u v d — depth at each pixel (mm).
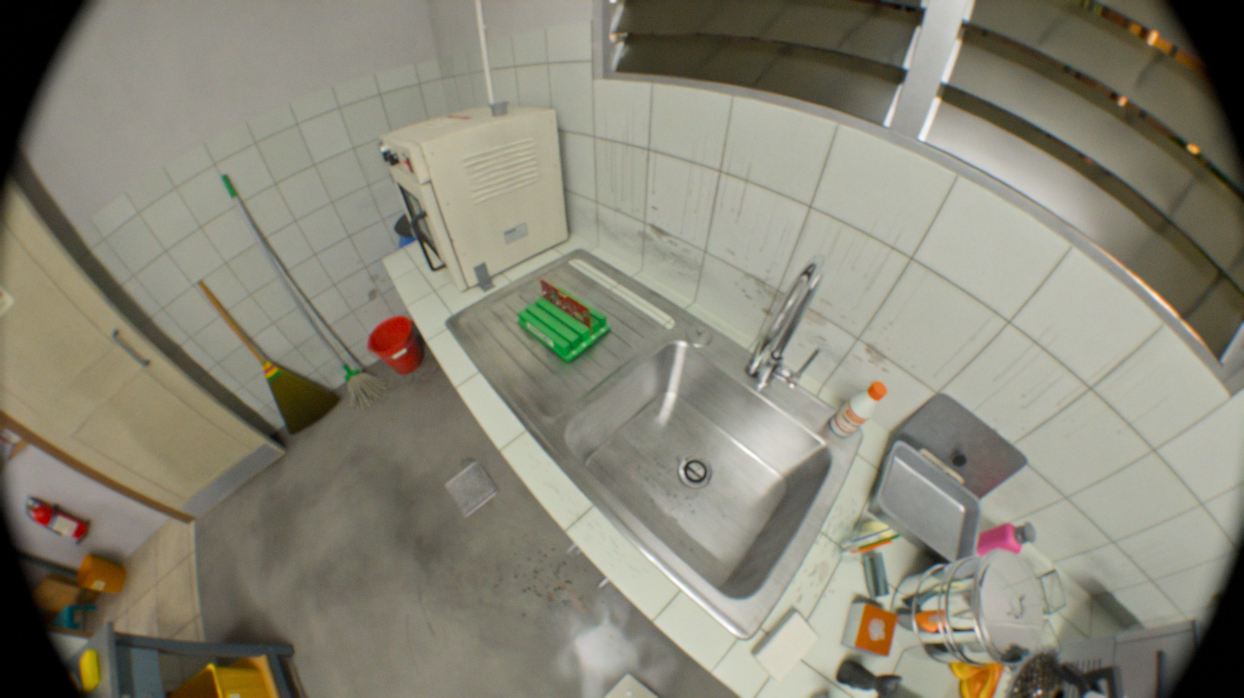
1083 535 258
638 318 818
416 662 786
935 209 343
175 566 674
